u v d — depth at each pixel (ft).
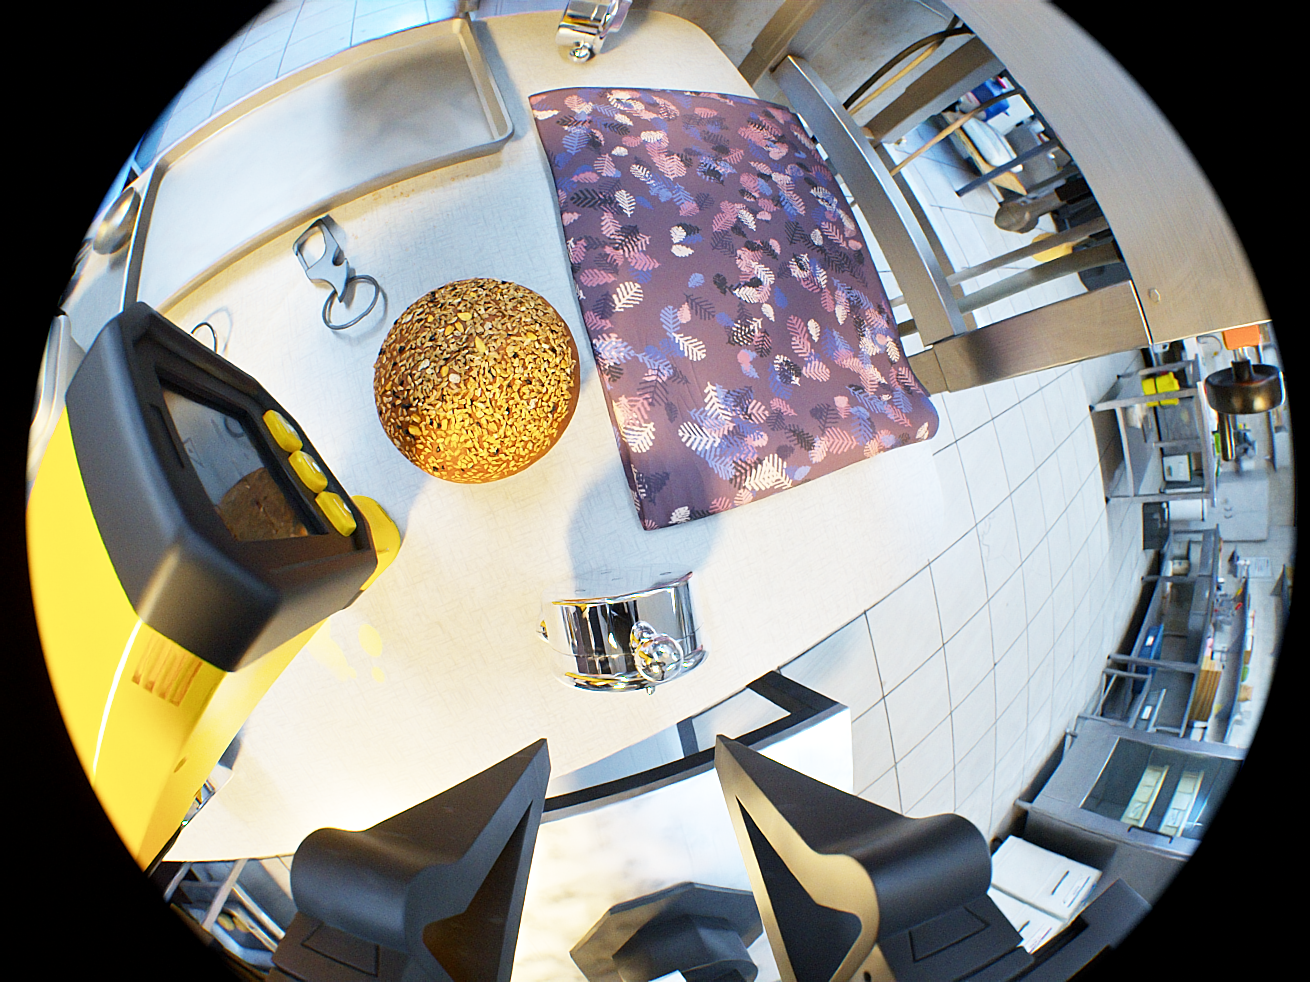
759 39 0.963
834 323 0.920
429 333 0.507
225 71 1.529
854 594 0.932
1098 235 1.016
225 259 0.482
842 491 0.927
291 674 0.580
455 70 0.662
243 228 0.524
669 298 0.800
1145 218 0.374
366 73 0.582
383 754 0.626
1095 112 0.322
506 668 0.709
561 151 0.727
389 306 0.658
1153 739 3.719
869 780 3.964
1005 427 4.852
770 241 0.879
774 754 1.220
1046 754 5.626
